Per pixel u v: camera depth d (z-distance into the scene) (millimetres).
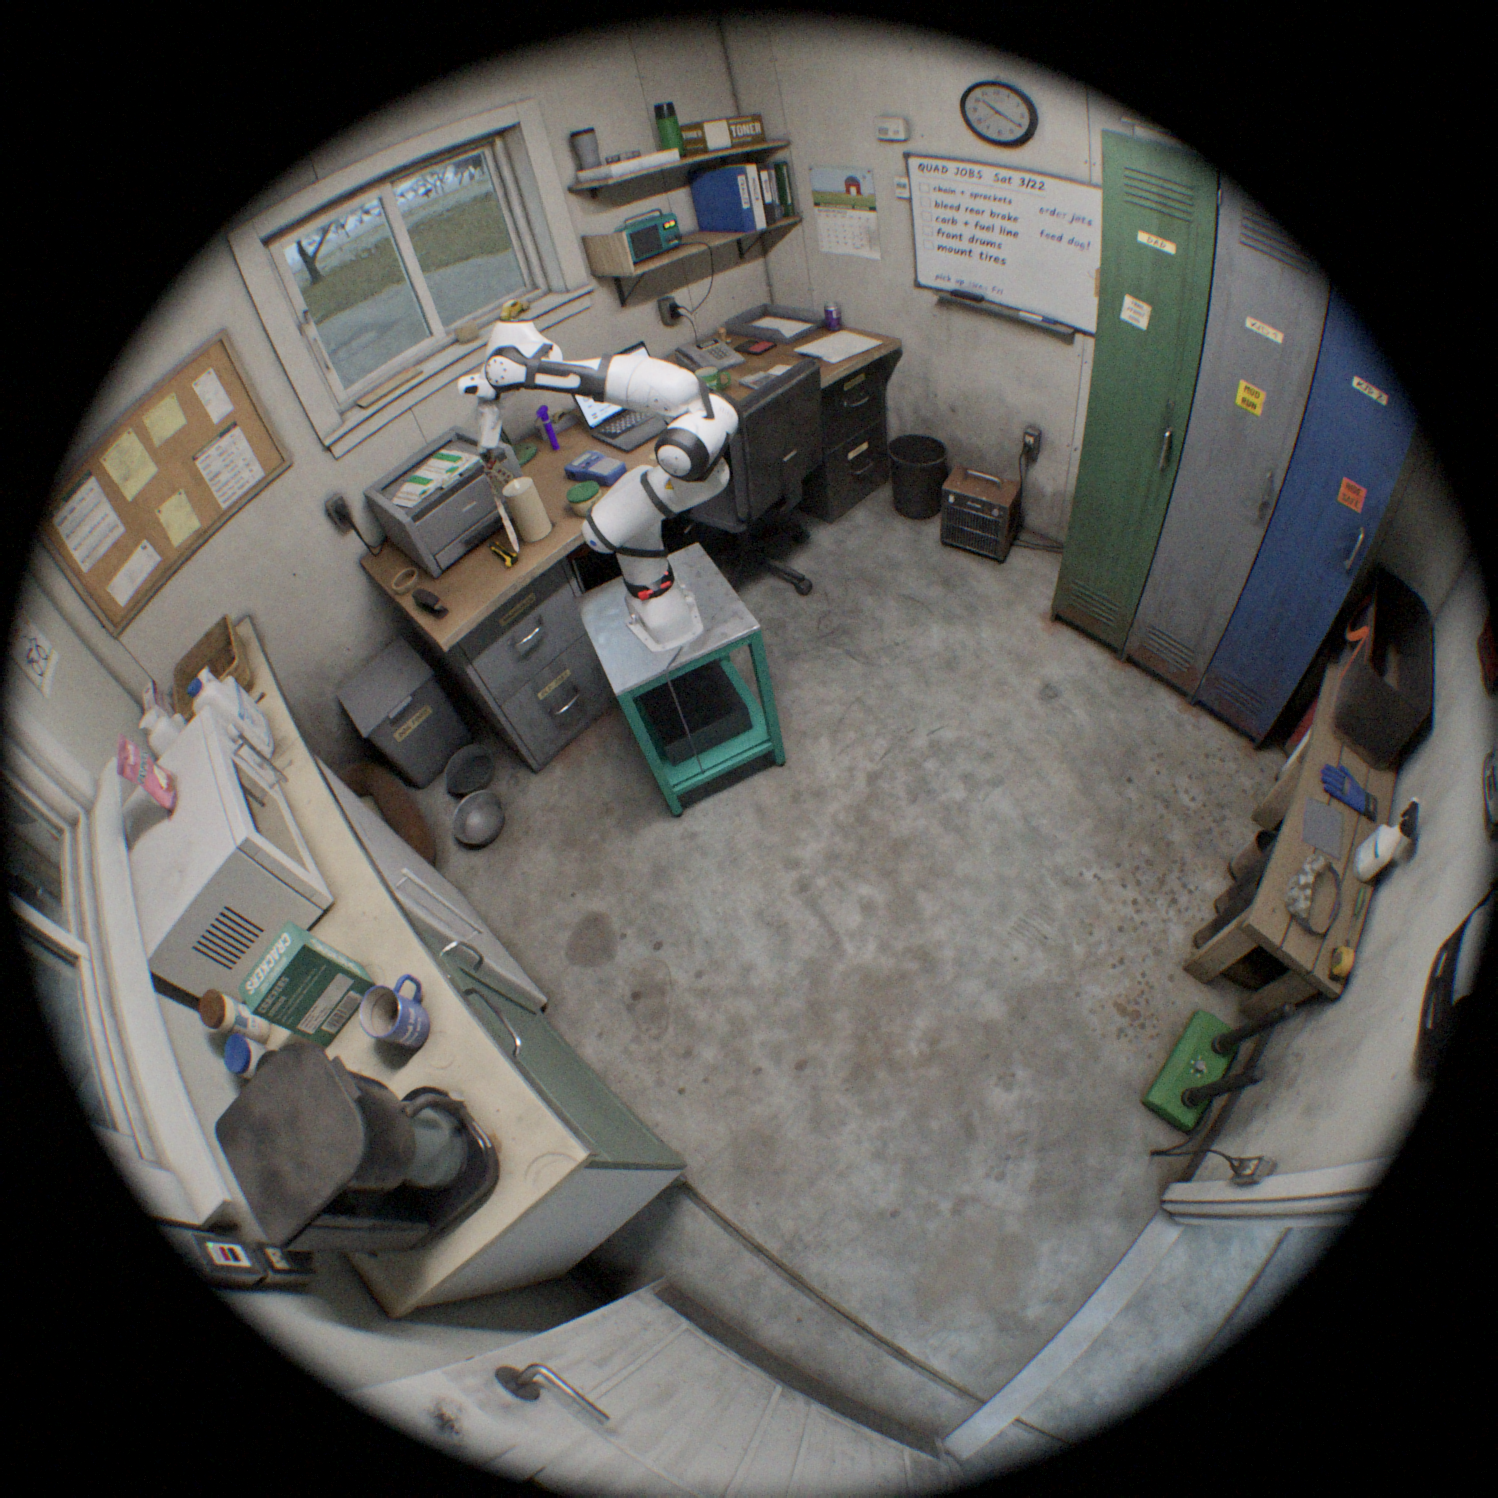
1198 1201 1059
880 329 2351
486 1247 748
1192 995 1546
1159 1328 1022
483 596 1699
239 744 1065
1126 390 1432
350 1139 538
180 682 1482
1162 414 1399
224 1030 843
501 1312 926
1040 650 2266
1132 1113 1413
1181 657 1925
